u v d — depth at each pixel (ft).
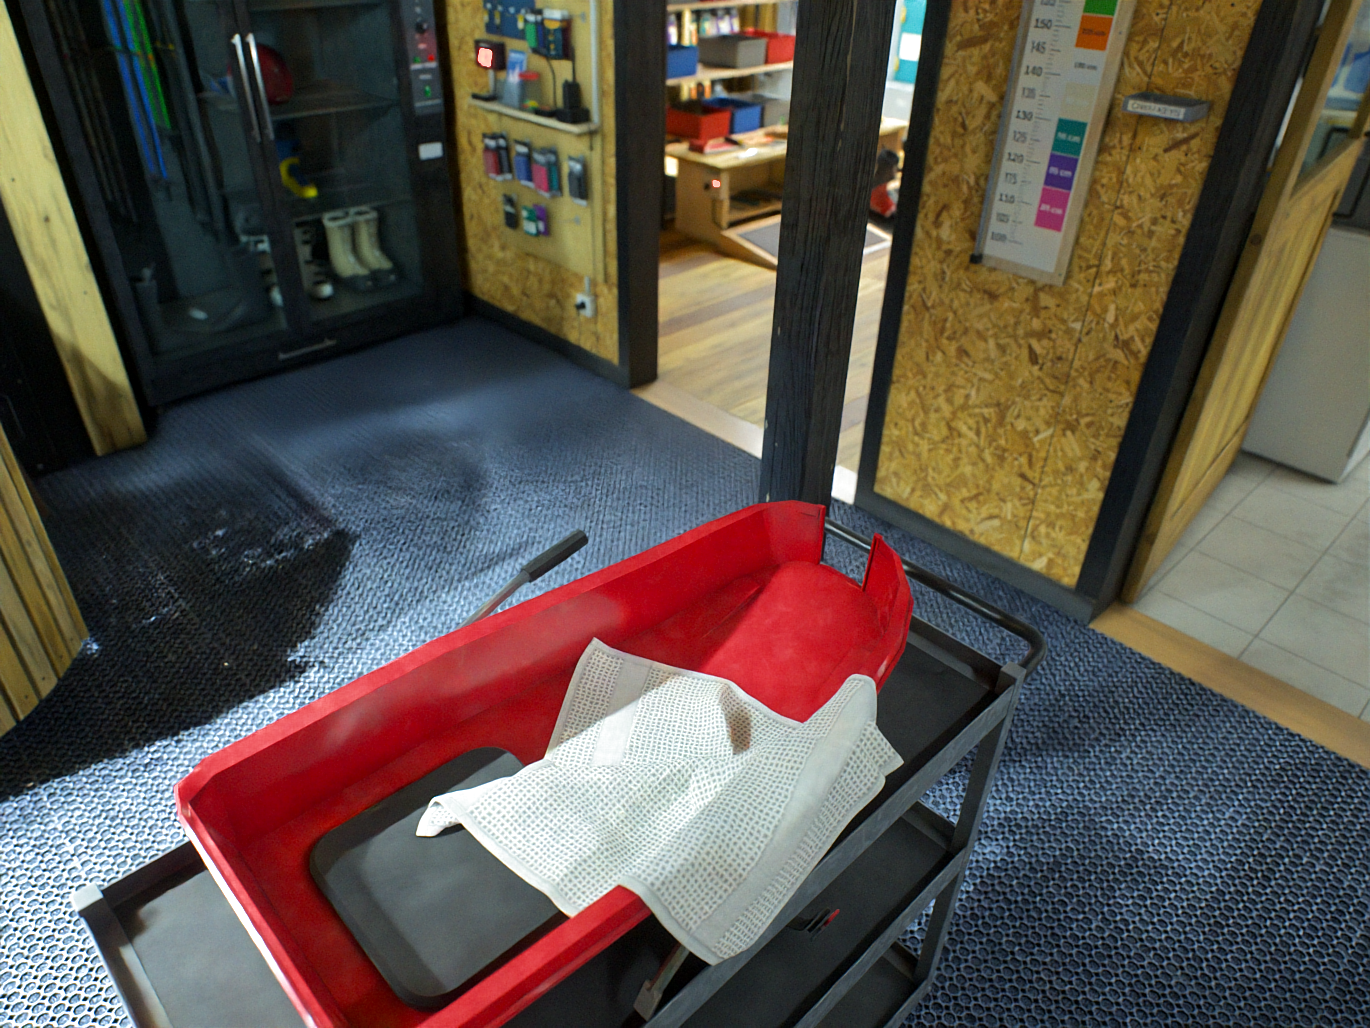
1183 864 6.803
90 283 10.352
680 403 12.605
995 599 9.284
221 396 12.547
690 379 13.216
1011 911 6.482
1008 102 7.621
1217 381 8.023
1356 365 10.566
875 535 3.969
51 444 10.725
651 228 11.948
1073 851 6.897
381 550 9.778
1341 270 10.338
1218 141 6.734
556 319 13.570
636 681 3.960
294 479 10.875
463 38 12.705
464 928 2.920
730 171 19.101
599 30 10.769
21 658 7.357
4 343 9.997
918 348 9.265
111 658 8.352
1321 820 7.150
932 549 9.973
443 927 2.920
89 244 10.929
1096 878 6.712
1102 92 7.141
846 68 4.250
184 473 10.919
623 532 10.134
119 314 11.140
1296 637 8.899
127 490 10.608
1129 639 8.827
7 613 7.150
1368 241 10.067
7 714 7.259
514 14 11.650
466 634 3.621
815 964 4.212
